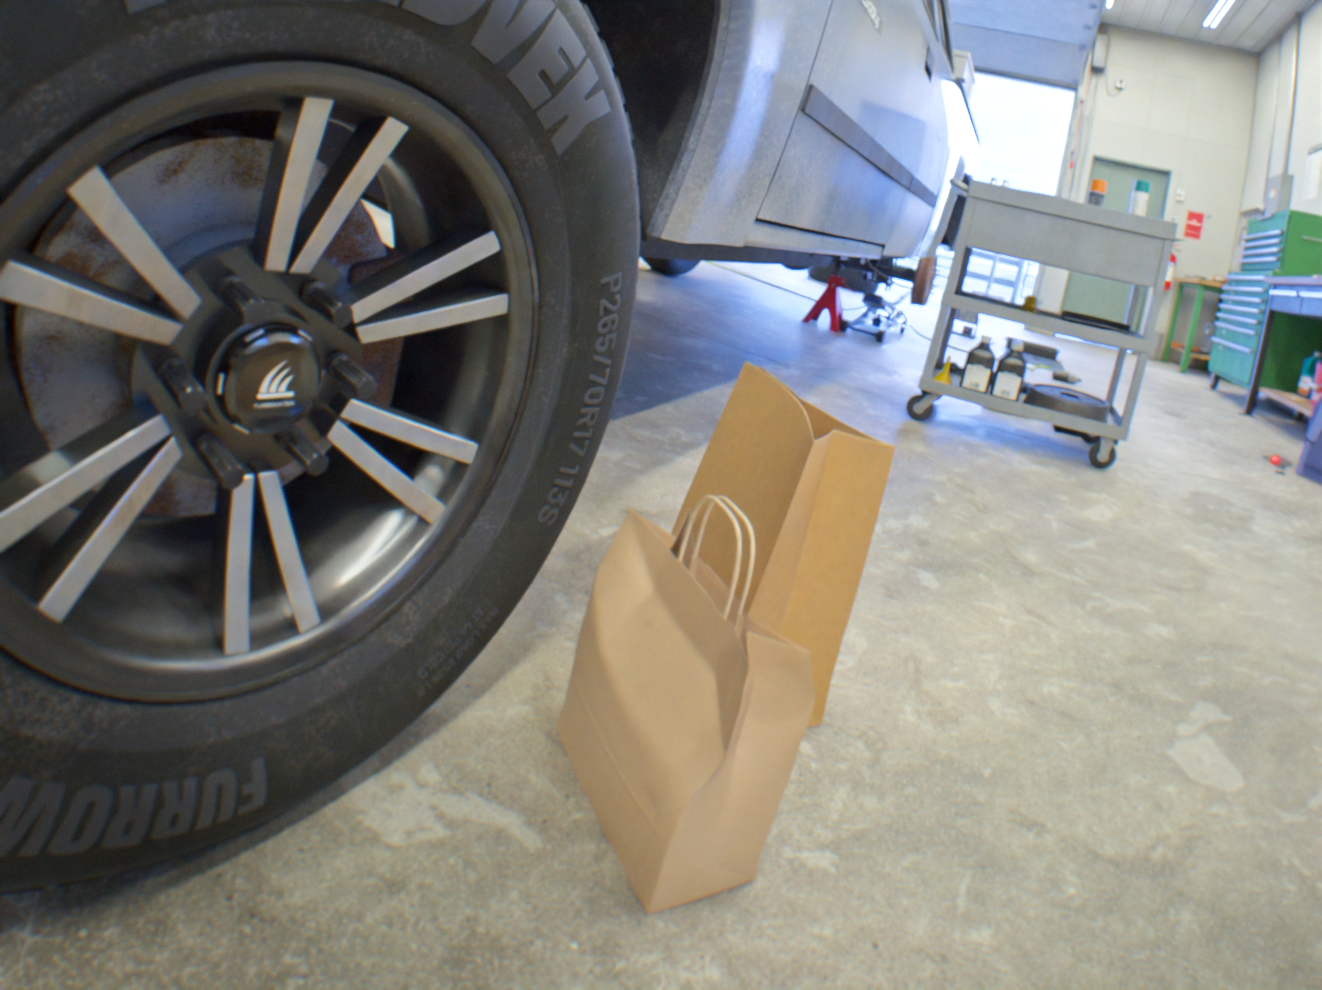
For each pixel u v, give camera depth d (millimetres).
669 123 876
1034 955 293
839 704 653
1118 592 1080
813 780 508
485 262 521
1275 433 3032
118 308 237
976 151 4252
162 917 135
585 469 605
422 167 457
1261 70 6488
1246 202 6192
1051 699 711
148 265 255
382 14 345
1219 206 6417
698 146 849
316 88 327
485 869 293
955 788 520
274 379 341
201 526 360
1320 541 1414
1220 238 6335
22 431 447
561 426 572
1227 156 6513
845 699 665
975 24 7099
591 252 579
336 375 405
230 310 332
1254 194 5986
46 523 215
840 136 1369
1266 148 5889
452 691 484
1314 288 3068
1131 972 266
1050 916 337
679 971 251
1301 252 3838
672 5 881
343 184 379
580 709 453
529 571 527
